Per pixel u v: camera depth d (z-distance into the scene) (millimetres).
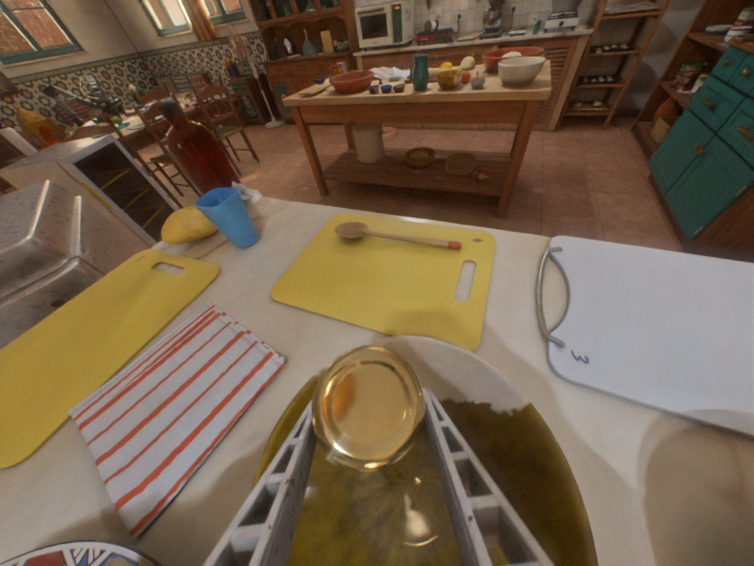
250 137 4181
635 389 237
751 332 259
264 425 262
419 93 1532
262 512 70
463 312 320
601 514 190
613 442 219
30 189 799
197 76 4719
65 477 250
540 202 2033
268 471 76
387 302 345
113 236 974
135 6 4269
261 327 347
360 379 97
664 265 328
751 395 222
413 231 444
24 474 256
